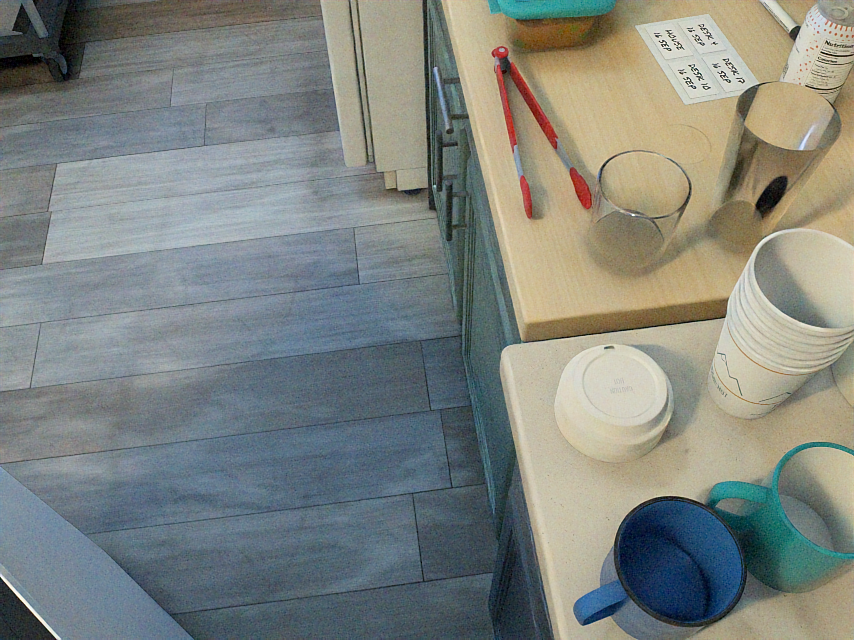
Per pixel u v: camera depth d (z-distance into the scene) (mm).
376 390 1709
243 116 2210
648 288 732
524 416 657
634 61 914
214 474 1609
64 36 2445
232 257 1926
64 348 1791
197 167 2103
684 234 767
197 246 1948
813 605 565
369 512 1556
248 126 2186
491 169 822
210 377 1738
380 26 1578
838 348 535
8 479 1091
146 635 816
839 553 490
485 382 1331
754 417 645
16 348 1794
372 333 1792
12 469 1625
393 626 1433
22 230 1995
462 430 1651
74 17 2500
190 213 2010
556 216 783
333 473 1604
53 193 2066
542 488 621
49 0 2279
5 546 552
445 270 1886
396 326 1801
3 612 456
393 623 1436
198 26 2450
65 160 2133
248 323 1816
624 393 615
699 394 664
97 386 1732
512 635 1088
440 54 1321
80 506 1577
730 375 609
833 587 571
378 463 1614
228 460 1626
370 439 1645
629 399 612
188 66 2341
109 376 1746
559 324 725
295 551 1516
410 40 1616
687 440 641
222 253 1934
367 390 1710
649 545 591
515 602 1009
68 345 1795
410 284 1866
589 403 608
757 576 570
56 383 1739
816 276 579
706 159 823
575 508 611
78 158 2135
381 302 1839
